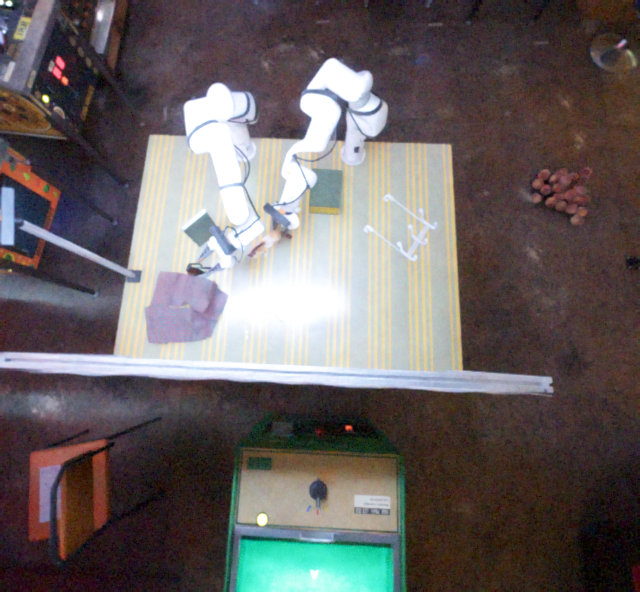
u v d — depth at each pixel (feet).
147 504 6.683
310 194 5.044
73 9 7.054
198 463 6.834
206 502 6.679
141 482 6.770
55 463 5.466
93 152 6.895
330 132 3.767
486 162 8.218
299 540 3.930
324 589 4.072
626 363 7.166
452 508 6.611
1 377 7.241
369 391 7.099
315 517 3.900
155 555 6.491
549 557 6.415
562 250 7.718
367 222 5.218
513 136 8.364
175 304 4.964
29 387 7.190
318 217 5.244
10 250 5.392
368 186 5.348
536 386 2.931
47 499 5.350
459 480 6.716
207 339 4.857
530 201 7.900
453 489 6.682
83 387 7.178
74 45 6.130
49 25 5.533
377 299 4.956
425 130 8.426
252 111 4.284
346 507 3.919
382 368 4.744
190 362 3.004
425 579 6.359
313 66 8.873
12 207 2.983
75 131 6.366
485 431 6.906
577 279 7.569
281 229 5.208
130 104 7.902
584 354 7.215
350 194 5.322
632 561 5.419
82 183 8.212
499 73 8.765
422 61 8.871
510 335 7.318
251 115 4.315
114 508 6.674
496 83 8.700
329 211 5.165
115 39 8.370
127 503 6.691
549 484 6.683
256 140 5.548
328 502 3.932
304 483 3.978
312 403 7.059
